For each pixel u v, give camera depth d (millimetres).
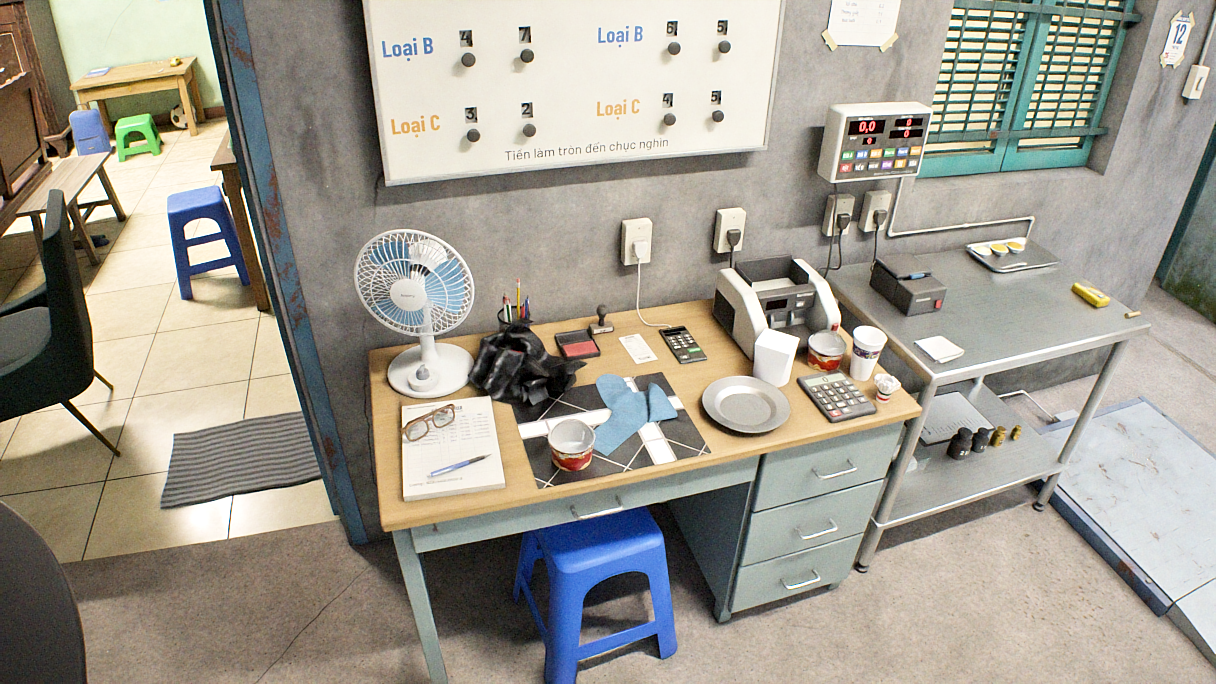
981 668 1842
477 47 1459
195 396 2784
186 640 1872
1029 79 2088
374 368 1734
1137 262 2649
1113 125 2230
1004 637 1922
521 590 2082
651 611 2028
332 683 1802
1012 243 2211
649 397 1631
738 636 1958
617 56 1557
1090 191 2329
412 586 1510
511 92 1534
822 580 1979
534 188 1729
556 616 1692
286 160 1513
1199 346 3198
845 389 1664
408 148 1534
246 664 1828
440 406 1596
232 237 3404
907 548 2214
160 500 2309
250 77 1392
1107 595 2019
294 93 1442
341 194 1594
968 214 2205
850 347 1841
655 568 1719
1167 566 2022
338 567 2125
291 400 2783
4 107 3349
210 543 2172
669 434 1552
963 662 1862
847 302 1966
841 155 1770
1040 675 1809
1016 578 2097
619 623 1993
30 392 2138
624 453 1501
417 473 1421
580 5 1472
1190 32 2070
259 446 2550
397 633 1943
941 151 2146
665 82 1623
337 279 1704
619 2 1491
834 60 1769
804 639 1946
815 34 1714
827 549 1890
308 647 1888
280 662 1842
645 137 1686
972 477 2163
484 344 1692
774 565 1851
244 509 2300
